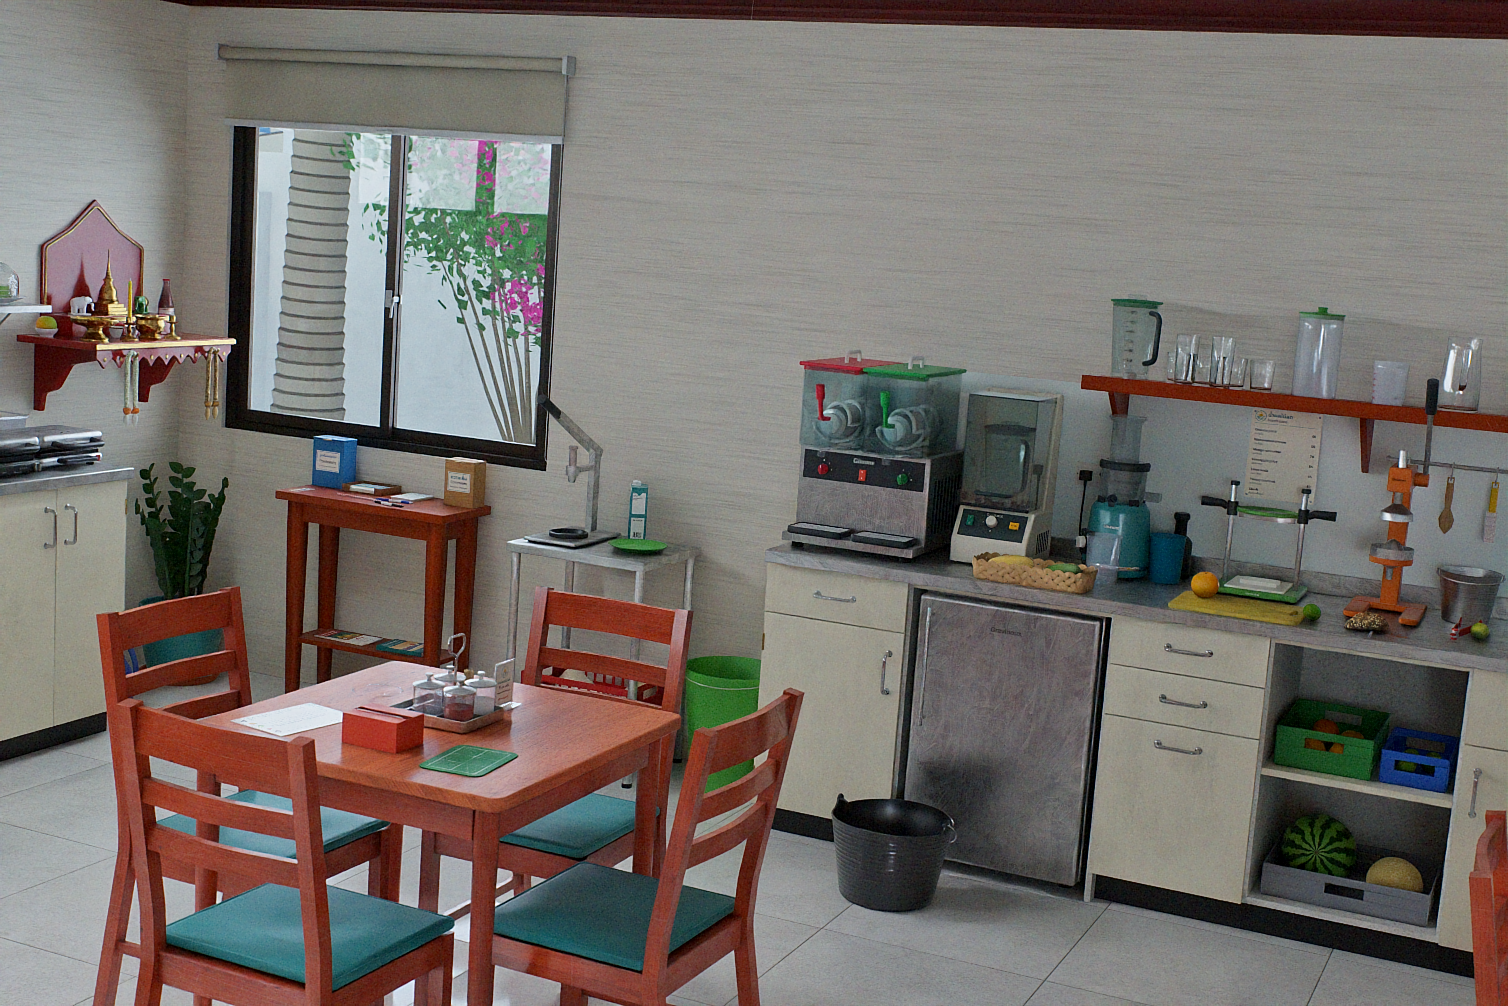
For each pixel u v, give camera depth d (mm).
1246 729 5054
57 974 4351
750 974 3838
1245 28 5396
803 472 5678
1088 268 5678
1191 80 5495
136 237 6856
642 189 6266
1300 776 5030
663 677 4444
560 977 3592
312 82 6741
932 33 5800
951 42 5778
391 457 6794
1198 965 4900
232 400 7088
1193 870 5154
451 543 6727
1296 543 5509
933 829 5301
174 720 3276
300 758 3165
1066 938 5023
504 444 6667
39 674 5881
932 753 5435
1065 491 5777
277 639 7095
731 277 6166
